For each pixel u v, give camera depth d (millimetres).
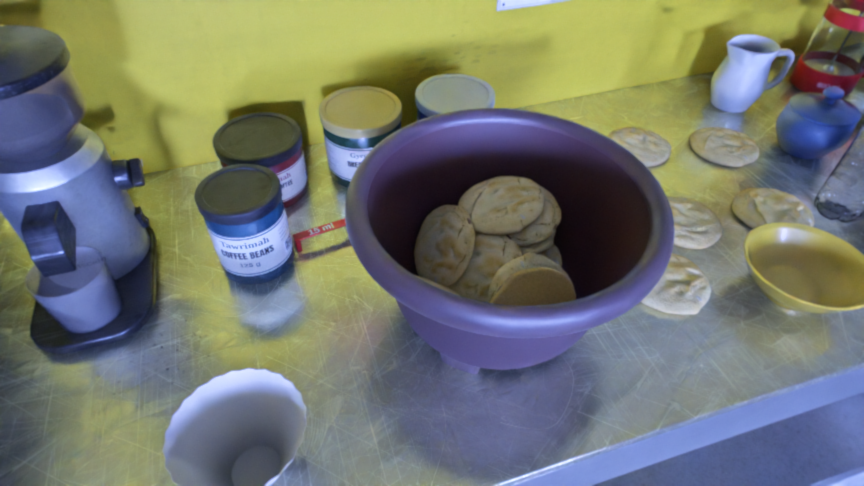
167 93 715
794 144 794
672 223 485
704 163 805
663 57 938
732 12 921
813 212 731
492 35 806
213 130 768
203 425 466
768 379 556
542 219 591
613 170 564
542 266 559
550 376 555
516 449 502
